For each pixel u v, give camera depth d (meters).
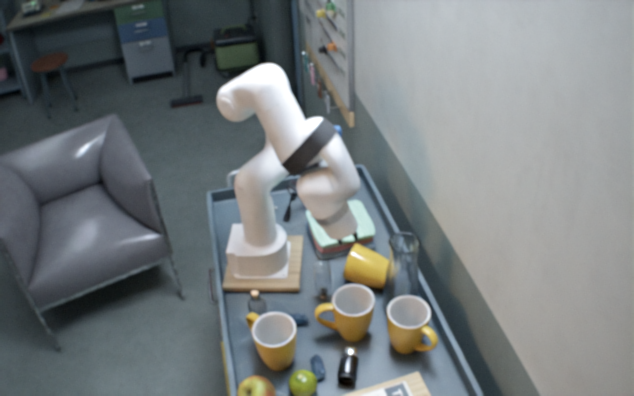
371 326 1.184
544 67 0.720
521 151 0.830
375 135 1.655
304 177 1.055
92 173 2.489
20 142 3.878
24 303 2.542
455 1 0.952
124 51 4.332
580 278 0.718
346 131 2.036
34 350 2.303
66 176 2.416
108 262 2.204
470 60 0.944
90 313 2.491
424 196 1.318
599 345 0.685
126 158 2.265
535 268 0.843
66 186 2.434
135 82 4.561
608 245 0.643
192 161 3.518
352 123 1.883
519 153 0.837
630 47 0.536
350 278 1.250
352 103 1.835
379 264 1.232
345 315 1.079
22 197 2.175
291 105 0.999
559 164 0.730
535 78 0.749
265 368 1.106
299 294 1.270
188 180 3.347
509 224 0.911
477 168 1.000
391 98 1.436
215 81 4.486
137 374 2.210
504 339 0.993
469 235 1.089
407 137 1.366
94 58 4.881
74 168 2.429
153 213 2.207
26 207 2.153
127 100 4.308
